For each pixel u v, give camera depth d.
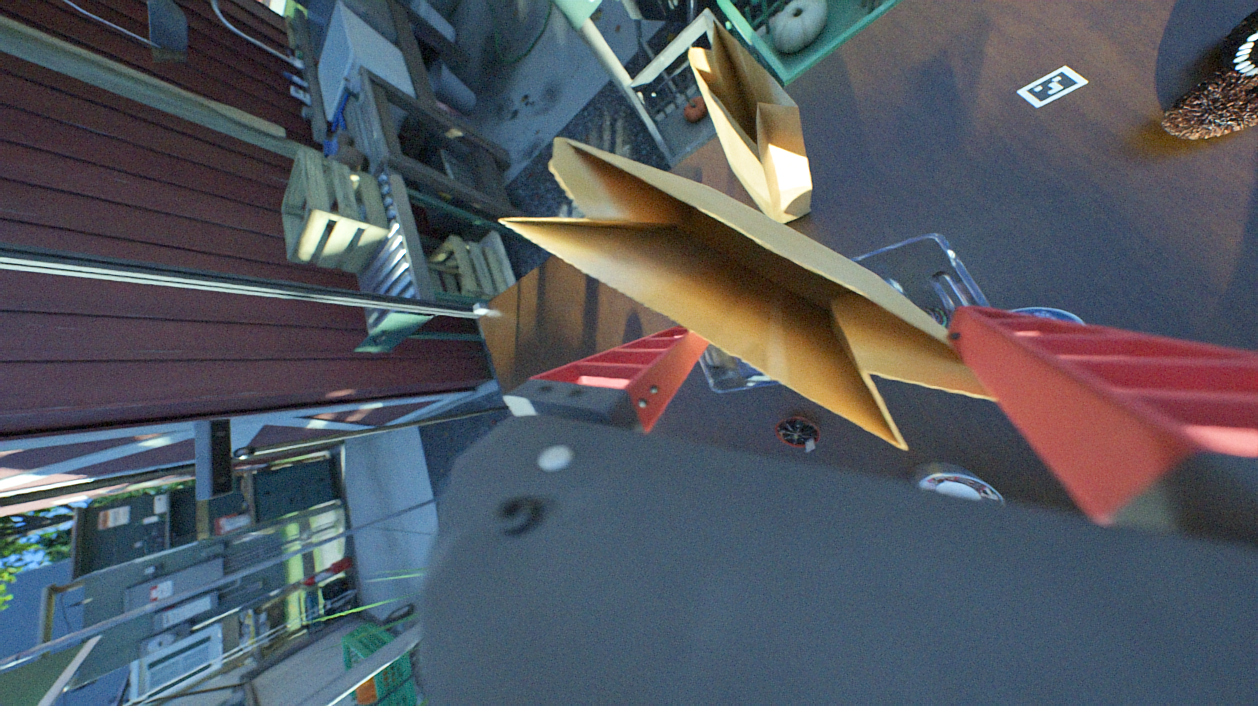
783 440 0.494
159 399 1.129
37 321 1.021
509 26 2.125
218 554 3.848
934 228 0.425
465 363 2.160
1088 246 0.353
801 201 0.467
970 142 0.405
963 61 0.408
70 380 1.016
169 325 1.230
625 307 0.729
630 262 0.163
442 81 2.171
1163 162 0.325
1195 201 0.315
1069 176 0.360
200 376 1.228
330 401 1.714
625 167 0.117
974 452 0.406
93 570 3.295
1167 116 0.310
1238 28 0.289
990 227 0.396
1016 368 0.066
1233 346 0.304
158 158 1.444
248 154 1.729
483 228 1.921
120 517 3.540
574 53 1.773
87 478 1.998
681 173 0.642
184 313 1.265
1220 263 0.308
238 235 1.535
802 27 0.633
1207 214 0.311
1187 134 0.307
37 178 1.147
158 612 3.370
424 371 1.916
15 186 1.113
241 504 4.223
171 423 1.279
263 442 2.370
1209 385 0.051
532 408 0.087
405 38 1.883
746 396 0.572
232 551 3.934
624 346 0.117
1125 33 0.337
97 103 1.372
